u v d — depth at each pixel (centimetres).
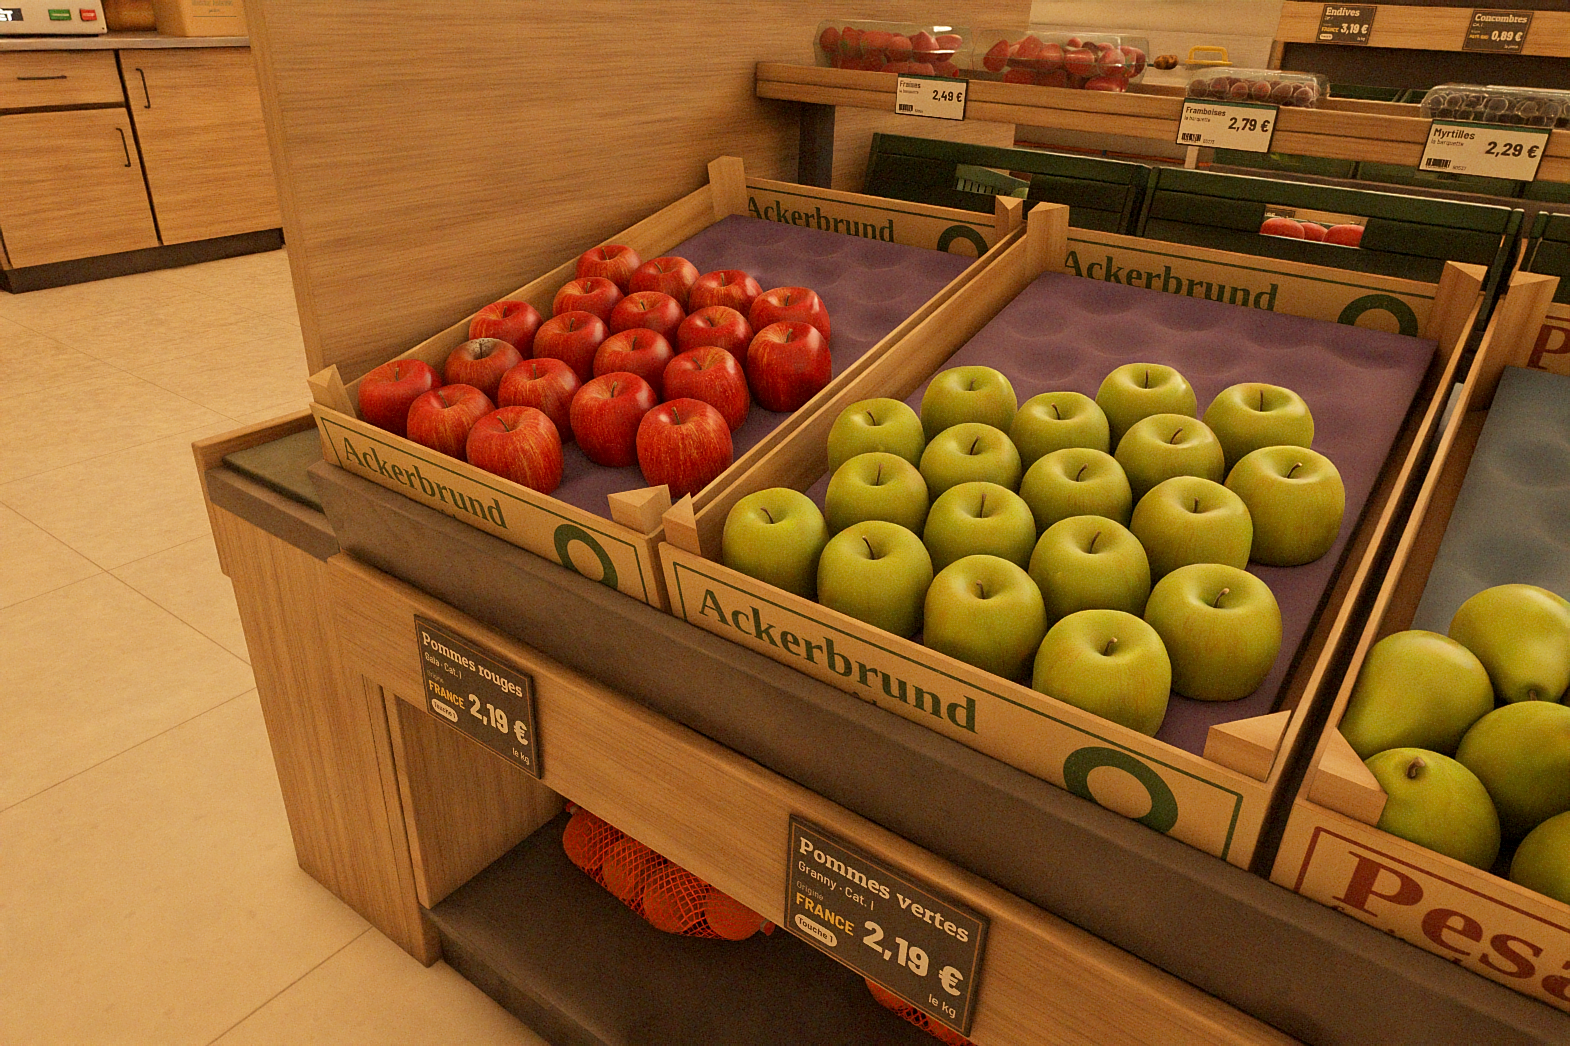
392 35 90.8
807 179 139.3
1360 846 49.7
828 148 138.8
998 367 92.9
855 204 119.3
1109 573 62.4
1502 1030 48.1
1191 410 77.3
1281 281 96.2
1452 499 81.7
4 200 370.4
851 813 71.8
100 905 138.4
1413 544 77.5
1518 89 93.4
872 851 69.5
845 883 71.3
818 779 72.0
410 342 101.6
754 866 77.7
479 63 98.6
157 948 132.7
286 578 115.2
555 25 104.3
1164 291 103.4
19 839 148.2
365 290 96.0
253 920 137.1
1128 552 63.2
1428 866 48.0
